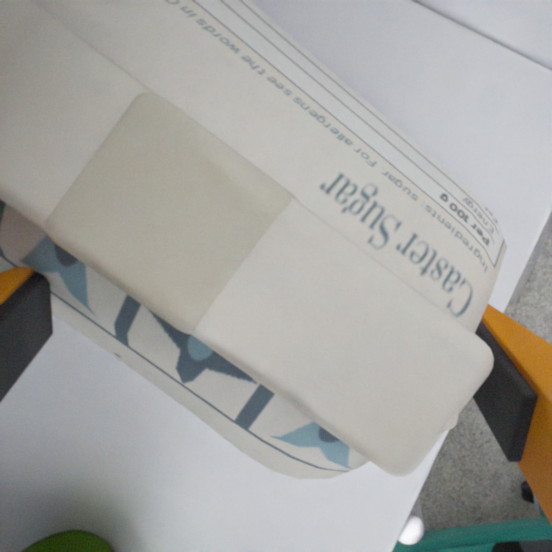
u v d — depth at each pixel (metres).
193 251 0.073
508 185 0.241
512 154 0.240
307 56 0.103
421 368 0.077
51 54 0.070
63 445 0.239
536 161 0.241
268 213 0.073
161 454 0.242
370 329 0.076
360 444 0.077
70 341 0.236
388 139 0.101
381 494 0.249
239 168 0.073
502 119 0.238
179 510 0.245
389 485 0.249
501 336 0.091
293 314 0.075
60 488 0.241
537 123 0.239
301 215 0.075
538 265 1.178
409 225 0.089
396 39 0.233
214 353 0.086
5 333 0.075
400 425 0.077
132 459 0.241
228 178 0.072
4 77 0.070
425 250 0.089
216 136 0.080
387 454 0.077
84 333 0.105
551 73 0.238
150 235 0.072
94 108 0.071
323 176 0.086
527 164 0.240
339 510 0.249
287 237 0.074
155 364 0.095
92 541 0.240
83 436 0.239
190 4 0.091
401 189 0.093
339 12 0.230
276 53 0.097
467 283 0.090
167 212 0.072
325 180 0.086
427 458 0.249
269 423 0.091
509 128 0.239
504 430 0.082
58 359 0.236
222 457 0.244
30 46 0.070
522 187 0.241
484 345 0.079
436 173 0.104
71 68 0.071
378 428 0.077
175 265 0.073
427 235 0.090
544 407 0.075
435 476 1.205
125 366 0.238
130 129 0.071
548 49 0.237
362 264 0.075
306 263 0.074
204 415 0.105
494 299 0.245
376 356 0.076
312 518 0.248
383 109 0.235
